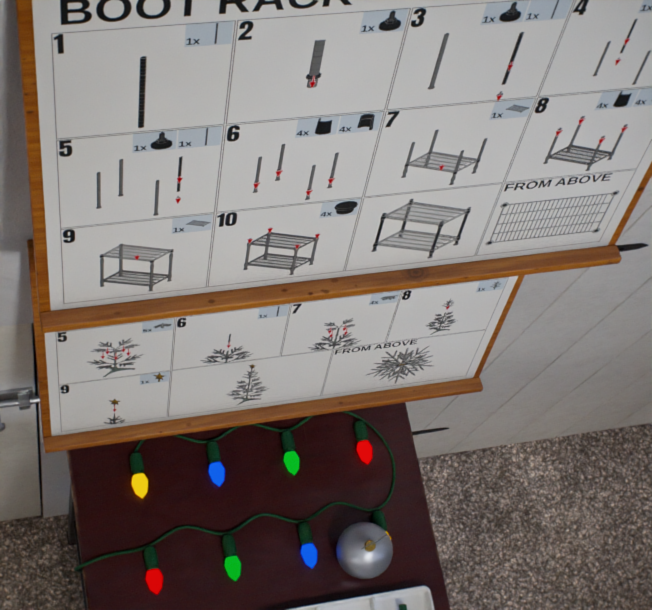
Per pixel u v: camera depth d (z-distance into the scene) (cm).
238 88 78.9
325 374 129.0
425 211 94.0
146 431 128.6
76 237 87.4
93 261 90.0
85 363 117.5
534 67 83.4
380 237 95.4
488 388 183.5
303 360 125.8
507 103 85.8
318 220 91.9
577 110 88.1
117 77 75.8
